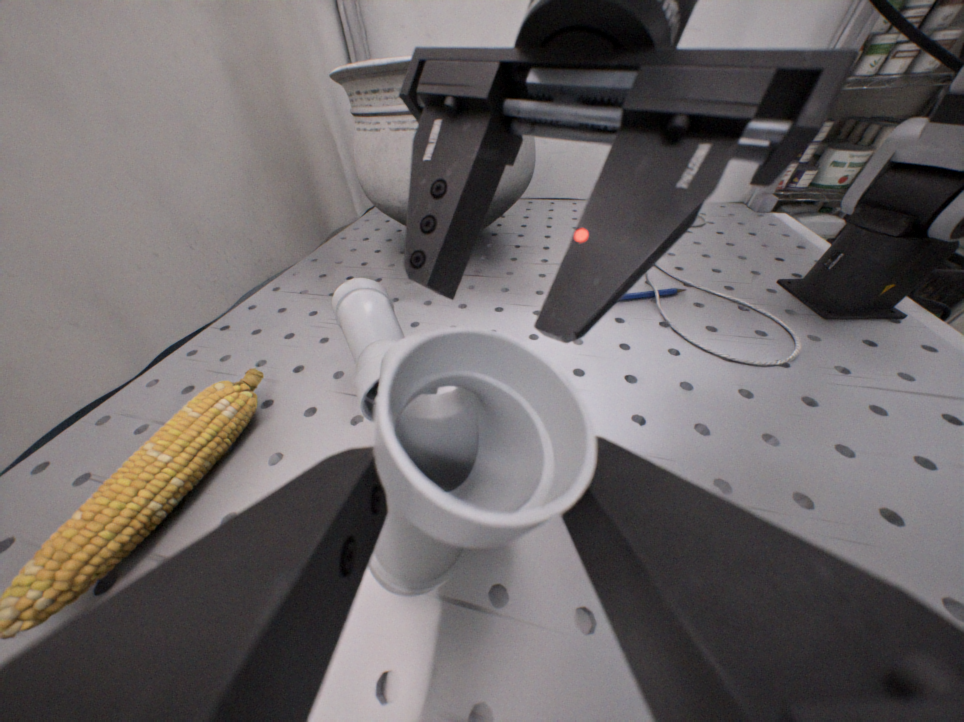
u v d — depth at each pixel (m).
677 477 0.070
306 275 0.499
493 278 0.462
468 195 0.122
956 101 0.246
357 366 0.219
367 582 0.190
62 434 0.286
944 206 0.276
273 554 0.054
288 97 0.495
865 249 0.321
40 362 0.278
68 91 0.270
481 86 0.108
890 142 0.290
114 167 0.304
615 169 0.096
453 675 0.159
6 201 0.252
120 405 0.309
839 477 0.223
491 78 0.107
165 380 0.333
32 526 0.225
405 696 0.155
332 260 0.536
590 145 0.642
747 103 0.078
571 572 0.189
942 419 0.253
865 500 0.211
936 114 0.259
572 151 0.660
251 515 0.066
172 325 0.375
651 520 0.057
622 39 0.094
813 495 0.215
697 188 0.088
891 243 0.306
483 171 0.124
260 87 0.441
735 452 0.241
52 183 0.271
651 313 0.379
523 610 0.177
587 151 0.651
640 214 0.093
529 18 0.099
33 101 0.254
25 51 0.246
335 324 0.394
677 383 0.295
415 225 0.125
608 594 0.062
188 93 0.357
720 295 0.396
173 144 0.354
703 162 0.087
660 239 0.091
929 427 0.249
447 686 0.156
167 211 0.353
